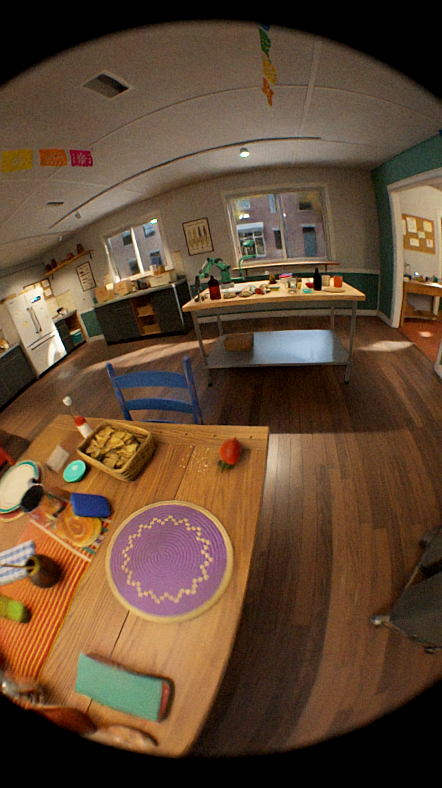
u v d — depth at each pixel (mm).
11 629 154
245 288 2040
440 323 2604
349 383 1880
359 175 1878
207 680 149
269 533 1007
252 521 428
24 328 3302
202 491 518
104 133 819
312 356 1926
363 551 762
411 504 843
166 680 148
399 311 2526
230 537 407
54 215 2073
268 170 2298
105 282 4130
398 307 2499
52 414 2489
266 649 494
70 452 717
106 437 663
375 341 2446
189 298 3914
